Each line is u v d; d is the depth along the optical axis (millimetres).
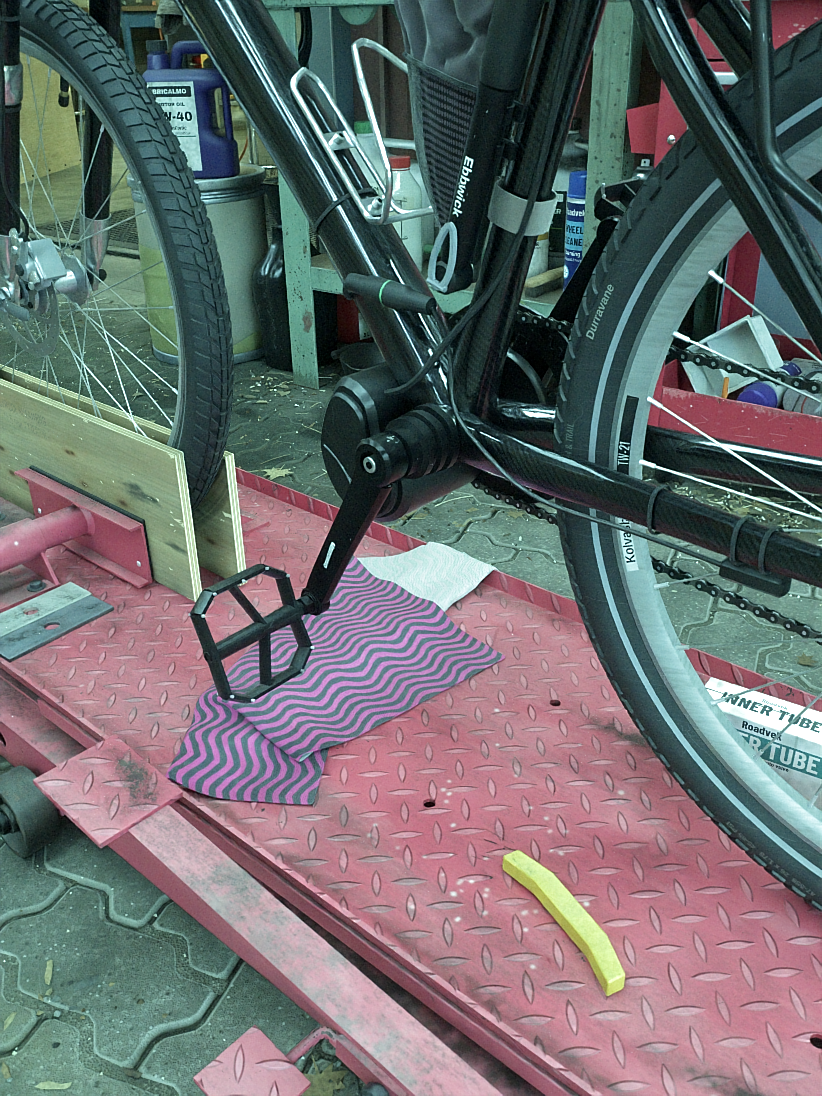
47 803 1065
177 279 1025
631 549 781
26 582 1268
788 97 573
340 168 829
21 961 972
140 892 1045
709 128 574
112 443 1210
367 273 841
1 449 1430
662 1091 662
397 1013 705
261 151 4702
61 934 1000
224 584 839
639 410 734
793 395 1860
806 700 1008
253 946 744
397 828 881
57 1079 862
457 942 772
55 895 1049
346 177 828
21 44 1084
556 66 670
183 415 1119
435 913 797
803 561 611
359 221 839
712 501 1834
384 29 2631
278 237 2454
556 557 1664
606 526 783
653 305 689
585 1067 678
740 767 785
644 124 1681
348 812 900
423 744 981
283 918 766
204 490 1178
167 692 1065
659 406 724
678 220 648
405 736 992
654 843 859
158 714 1031
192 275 1015
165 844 818
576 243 1906
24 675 1064
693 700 794
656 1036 698
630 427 741
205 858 809
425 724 1008
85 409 1348
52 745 1082
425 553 1285
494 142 695
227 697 839
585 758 958
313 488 1934
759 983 734
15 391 1334
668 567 819
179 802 922
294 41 2065
